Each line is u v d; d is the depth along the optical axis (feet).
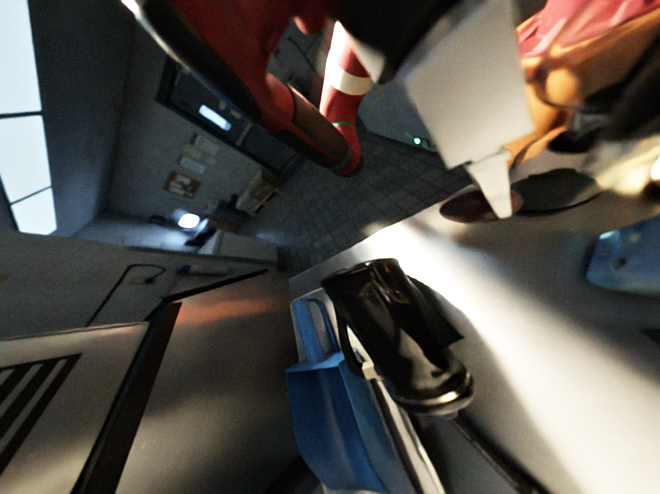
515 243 0.688
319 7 0.381
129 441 0.973
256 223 11.509
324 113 1.268
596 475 0.421
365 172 5.759
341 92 1.049
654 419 0.404
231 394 1.407
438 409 0.444
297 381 0.873
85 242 3.134
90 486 0.828
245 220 13.764
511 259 0.677
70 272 2.741
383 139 5.834
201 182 11.533
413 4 0.267
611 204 0.570
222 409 1.312
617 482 0.403
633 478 0.394
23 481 0.854
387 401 0.749
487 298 0.678
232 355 1.606
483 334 0.646
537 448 0.485
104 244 3.304
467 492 0.532
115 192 10.744
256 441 1.311
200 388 1.313
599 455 0.428
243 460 1.203
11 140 4.316
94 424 1.074
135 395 1.095
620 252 0.440
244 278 2.442
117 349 1.344
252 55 0.400
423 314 0.597
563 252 0.597
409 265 0.937
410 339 0.531
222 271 4.343
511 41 0.248
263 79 0.471
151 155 9.383
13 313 2.160
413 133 4.022
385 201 4.643
